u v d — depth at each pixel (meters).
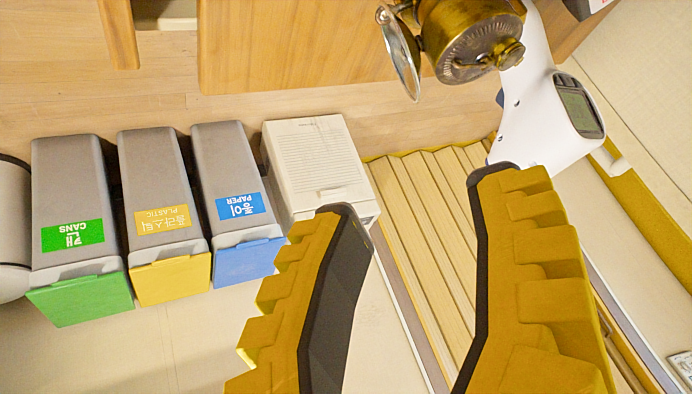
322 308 0.113
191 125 1.601
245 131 1.728
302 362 0.100
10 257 1.305
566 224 0.100
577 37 0.453
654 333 2.015
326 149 1.691
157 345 1.511
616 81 0.451
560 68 0.502
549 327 0.080
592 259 2.145
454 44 0.247
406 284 1.839
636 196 2.290
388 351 1.686
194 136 1.575
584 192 2.359
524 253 0.093
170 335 1.536
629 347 1.944
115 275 1.244
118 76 1.322
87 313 1.405
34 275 1.210
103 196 1.375
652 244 2.264
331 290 0.120
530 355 0.076
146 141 1.509
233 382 0.102
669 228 2.185
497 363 0.078
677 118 0.411
